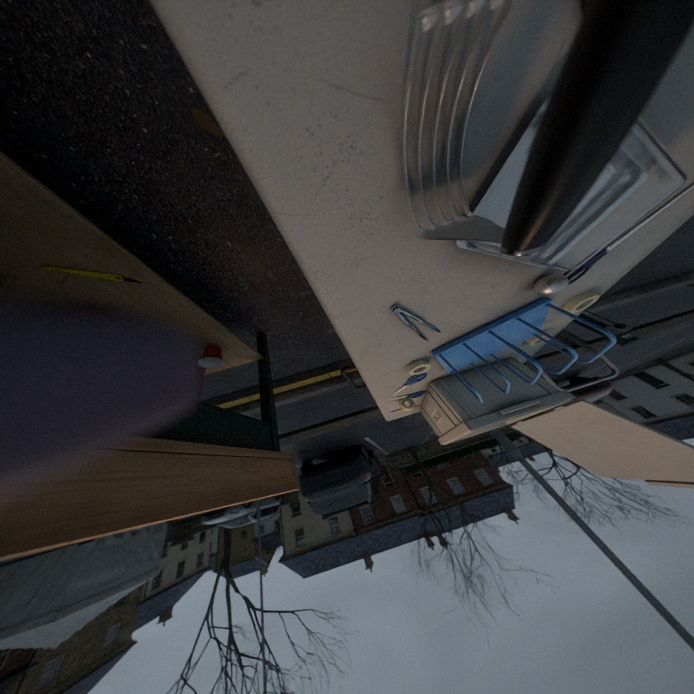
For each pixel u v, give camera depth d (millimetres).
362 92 124
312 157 142
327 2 98
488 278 301
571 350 335
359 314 291
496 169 180
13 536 167
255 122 123
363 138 141
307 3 97
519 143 157
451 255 247
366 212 181
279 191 153
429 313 335
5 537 164
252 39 101
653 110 175
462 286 300
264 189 150
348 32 106
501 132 159
